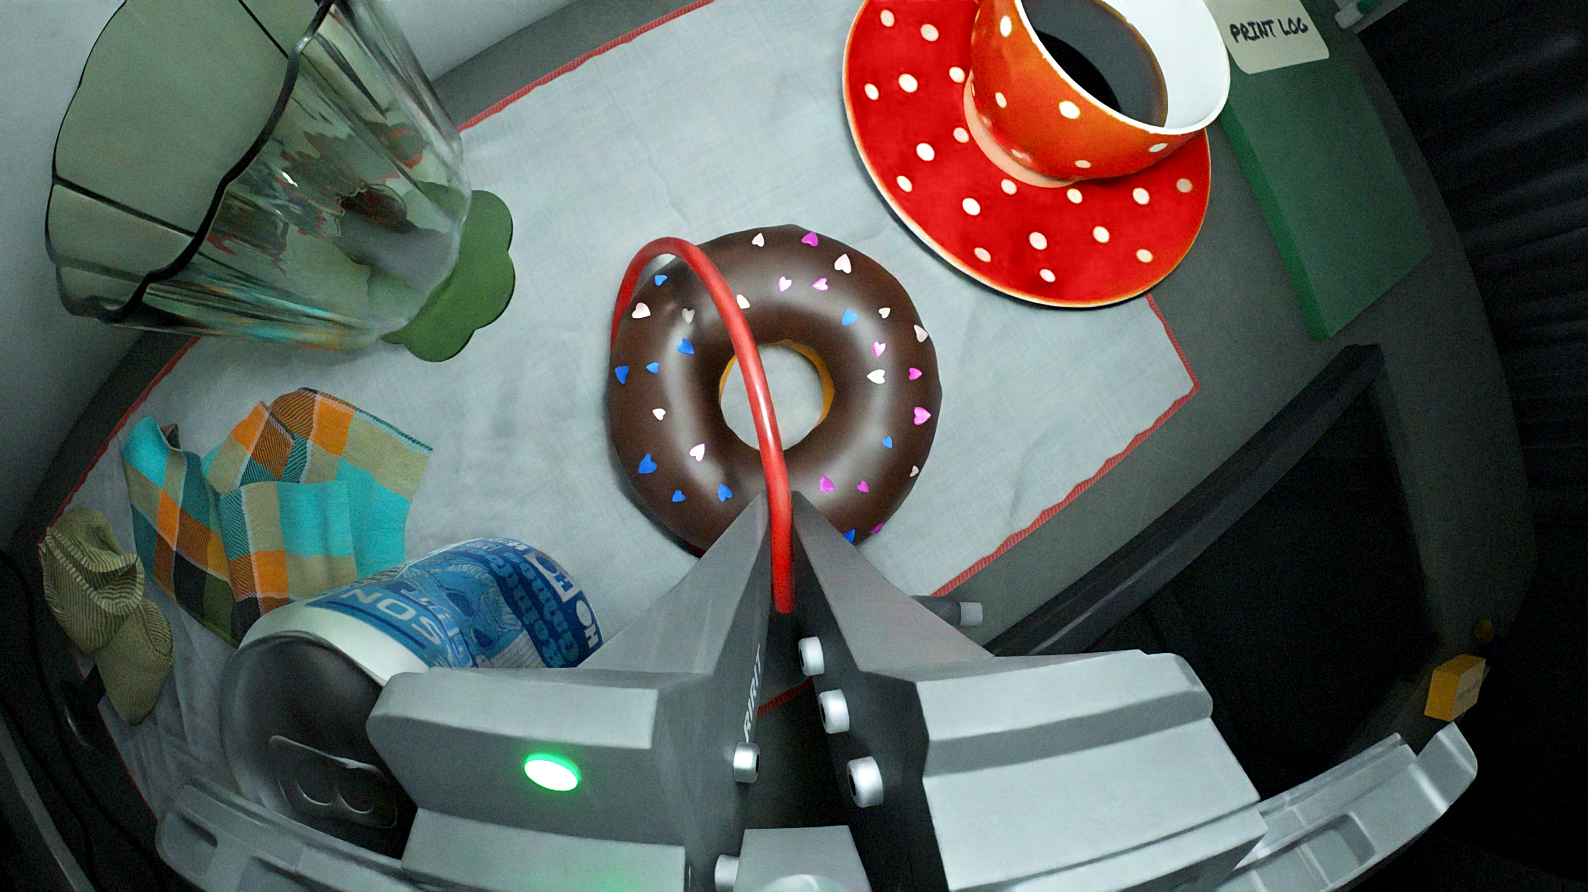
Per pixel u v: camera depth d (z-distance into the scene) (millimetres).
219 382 156
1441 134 388
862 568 91
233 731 62
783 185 215
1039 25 193
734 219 210
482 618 127
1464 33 326
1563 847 403
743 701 83
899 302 181
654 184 205
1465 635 284
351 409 170
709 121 213
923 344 183
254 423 152
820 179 218
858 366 176
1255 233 264
